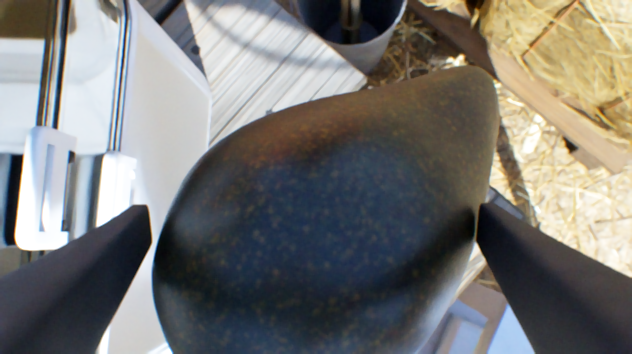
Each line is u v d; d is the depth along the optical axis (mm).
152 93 285
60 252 96
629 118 1013
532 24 988
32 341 74
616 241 1182
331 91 398
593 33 882
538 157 1210
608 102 1037
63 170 190
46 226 182
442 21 1186
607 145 1137
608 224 1186
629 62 870
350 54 1027
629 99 971
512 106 1225
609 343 71
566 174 1203
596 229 1187
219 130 401
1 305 77
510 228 108
